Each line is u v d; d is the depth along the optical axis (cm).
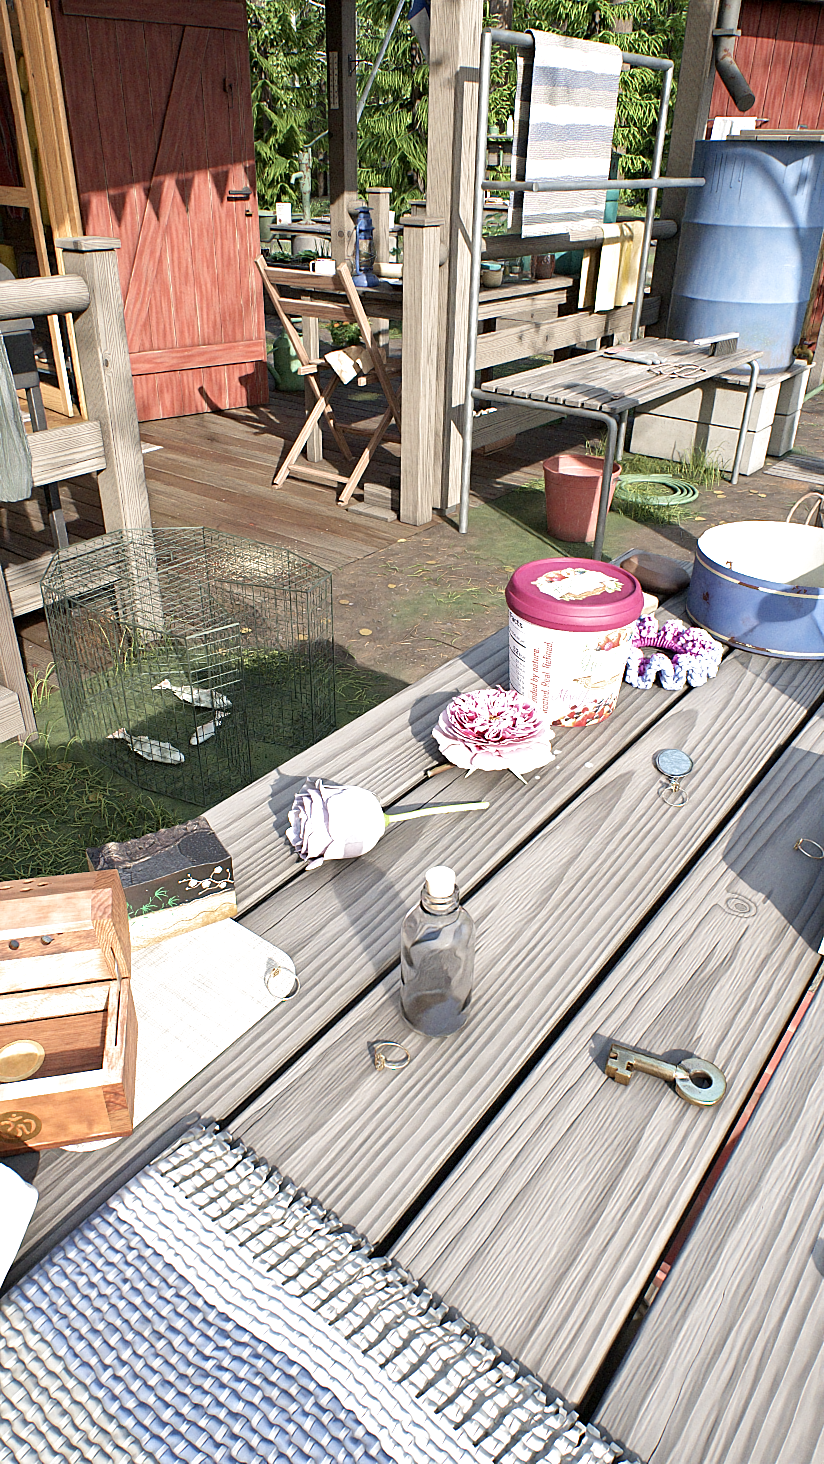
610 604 74.0
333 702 246.1
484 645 93.0
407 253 316.6
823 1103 48.6
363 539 349.3
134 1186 43.1
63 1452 34.3
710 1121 47.6
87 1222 41.6
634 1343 38.7
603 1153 45.9
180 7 419.1
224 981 54.7
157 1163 44.1
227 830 67.2
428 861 64.6
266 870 63.5
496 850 65.8
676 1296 40.2
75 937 50.3
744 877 63.7
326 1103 48.1
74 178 432.2
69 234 443.9
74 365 483.4
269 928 58.8
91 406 240.3
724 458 428.5
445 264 325.5
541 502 389.8
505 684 86.3
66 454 235.8
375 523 364.5
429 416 344.3
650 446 447.5
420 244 312.3
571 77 313.5
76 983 49.4
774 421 448.0
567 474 334.7
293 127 1706.6
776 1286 40.7
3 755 222.4
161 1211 42.1
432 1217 43.1
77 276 222.3
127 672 258.1
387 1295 39.2
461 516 353.8
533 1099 48.5
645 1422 36.2
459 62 294.8
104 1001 49.4
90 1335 37.7
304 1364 36.9
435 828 67.8
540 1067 50.2
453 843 66.3
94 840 193.6
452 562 331.2
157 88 428.8
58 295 217.6
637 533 359.7
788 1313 39.7
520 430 404.8
